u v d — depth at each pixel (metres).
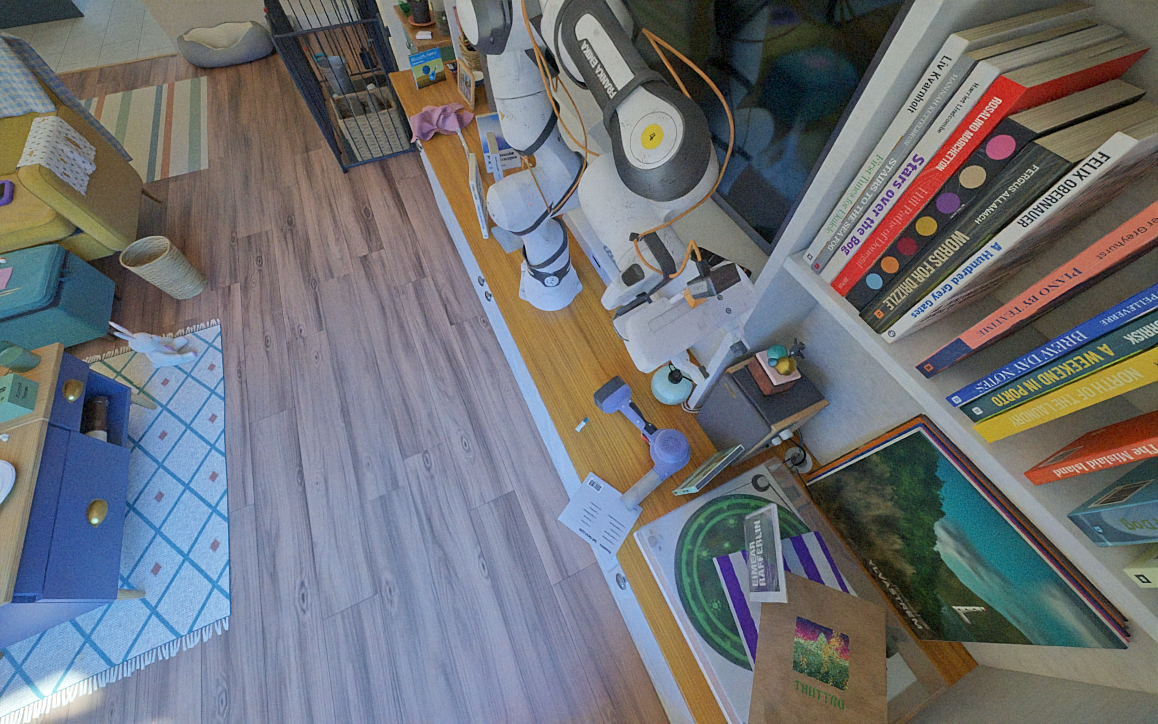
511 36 0.600
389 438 1.732
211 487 1.619
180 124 2.948
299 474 1.653
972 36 0.324
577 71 0.478
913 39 0.336
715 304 0.528
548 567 1.481
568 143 1.304
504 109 0.743
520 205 0.834
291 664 1.334
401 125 2.633
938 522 0.649
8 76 1.835
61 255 1.832
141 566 1.476
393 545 1.518
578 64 0.449
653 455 0.887
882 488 0.722
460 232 1.644
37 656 1.339
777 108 0.564
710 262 0.726
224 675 1.319
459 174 1.463
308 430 1.750
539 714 1.270
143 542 1.516
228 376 1.885
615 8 0.451
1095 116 0.327
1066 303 0.451
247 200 2.523
